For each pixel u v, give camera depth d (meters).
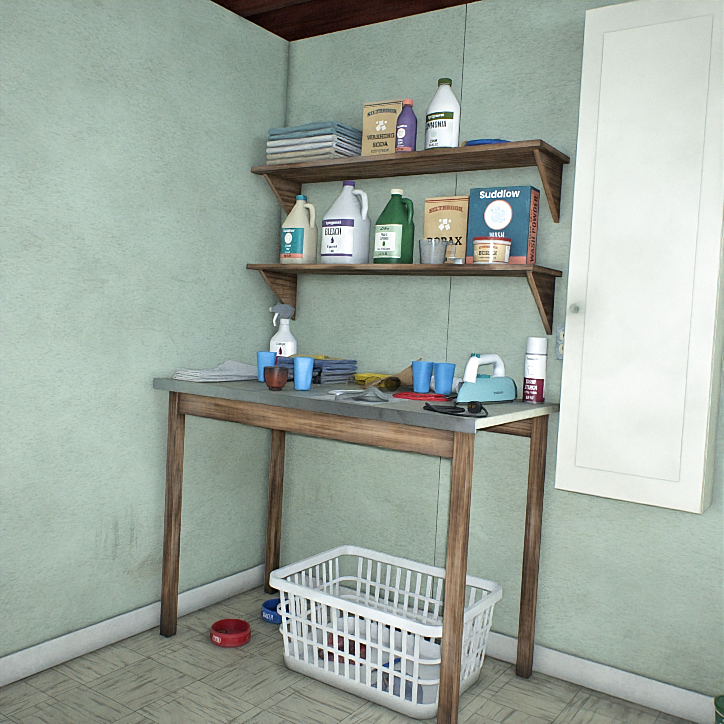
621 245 2.060
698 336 1.954
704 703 2.090
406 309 2.638
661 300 2.003
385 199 2.682
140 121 2.370
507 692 2.225
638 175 2.033
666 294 1.996
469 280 2.499
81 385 2.260
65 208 2.174
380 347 2.701
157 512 2.542
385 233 2.454
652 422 2.019
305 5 3.016
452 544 1.872
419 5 2.719
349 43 2.763
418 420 1.882
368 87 2.718
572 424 2.146
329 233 2.564
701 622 2.105
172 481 2.450
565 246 2.313
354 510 2.774
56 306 2.173
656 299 2.010
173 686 2.157
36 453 2.153
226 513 2.820
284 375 2.237
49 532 2.206
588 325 2.114
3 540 2.088
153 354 2.479
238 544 2.888
